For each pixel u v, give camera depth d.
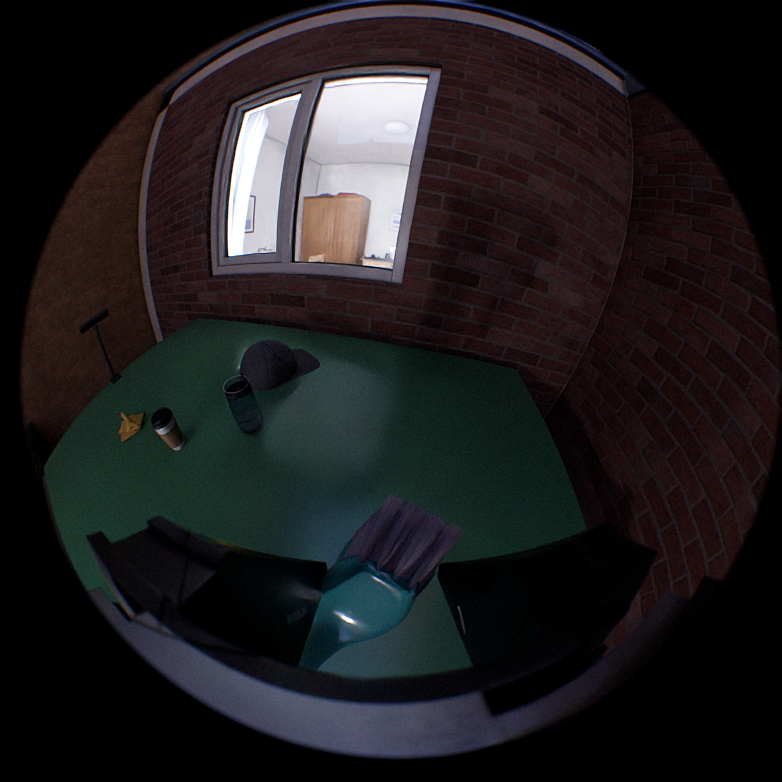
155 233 0.645
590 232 0.593
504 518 0.367
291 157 0.569
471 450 0.518
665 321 0.393
